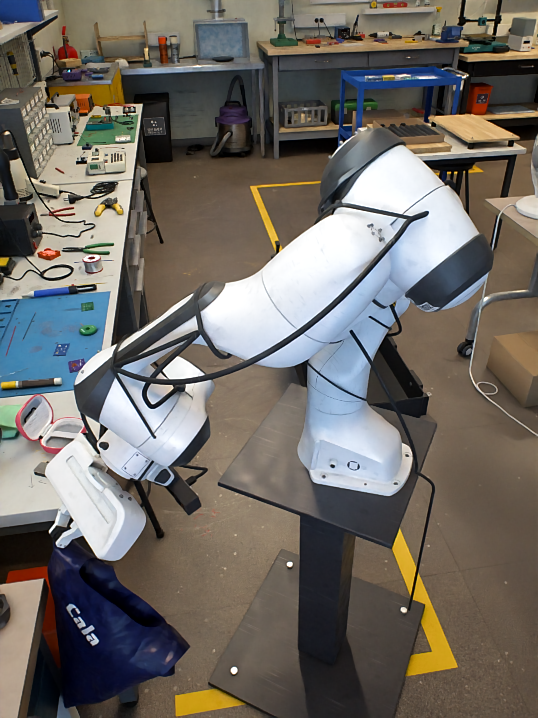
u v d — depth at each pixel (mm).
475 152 3187
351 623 1590
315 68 4934
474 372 2552
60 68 3947
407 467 1097
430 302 612
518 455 2126
